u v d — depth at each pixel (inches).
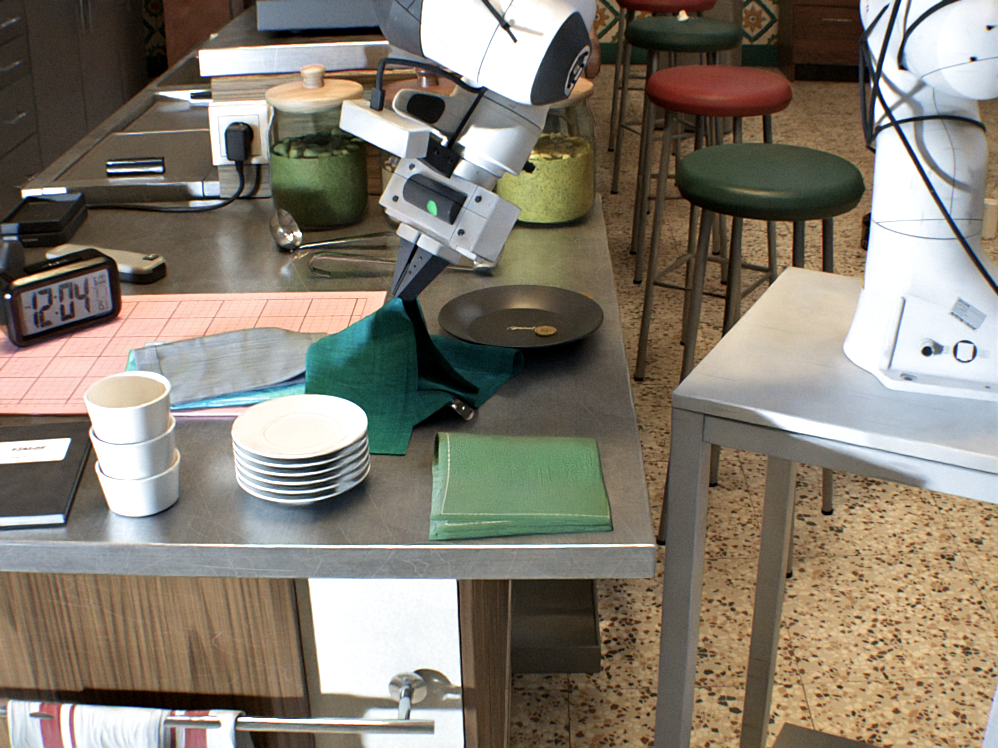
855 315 50.42
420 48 42.00
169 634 40.45
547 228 64.93
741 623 91.71
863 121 47.89
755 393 47.52
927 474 44.20
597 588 96.23
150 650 40.75
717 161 91.36
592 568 38.64
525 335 52.29
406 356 46.52
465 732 42.45
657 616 92.81
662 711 53.85
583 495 40.60
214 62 68.33
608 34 267.99
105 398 40.29
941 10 40.97
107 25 200.85
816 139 214.38
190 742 39.94
